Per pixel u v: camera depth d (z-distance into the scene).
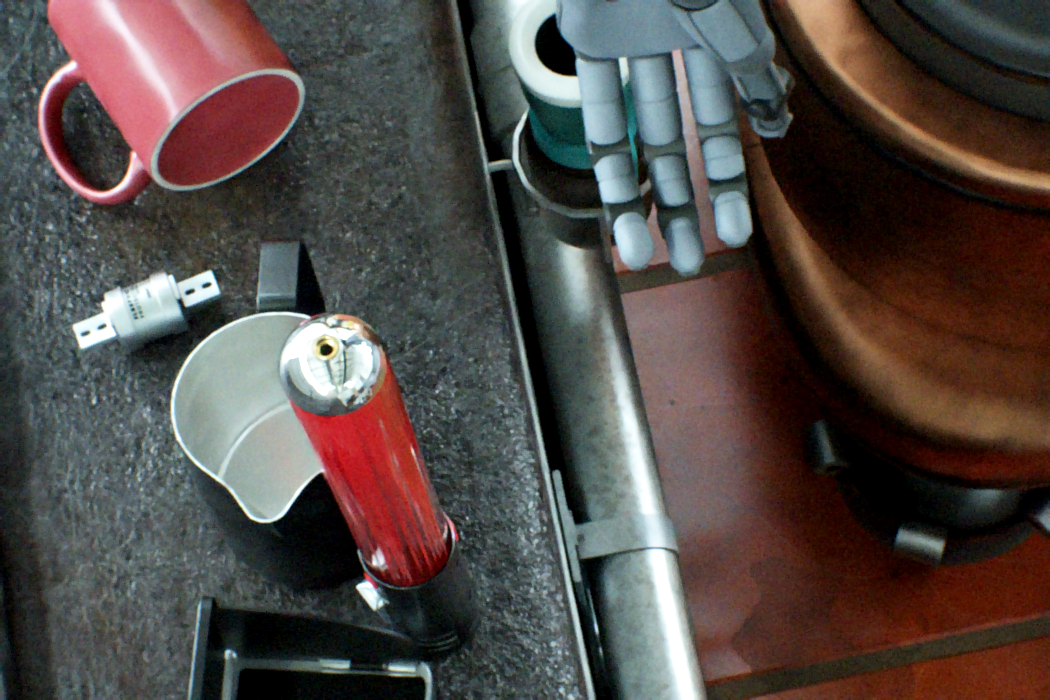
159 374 1.162
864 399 1.658
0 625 1.107
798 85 1.529
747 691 1.851
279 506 1.132
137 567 1.128
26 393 1.164
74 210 1.197
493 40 1.536
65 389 1.163
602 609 1.411
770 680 1.852
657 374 1.946
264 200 1.190
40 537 1.138
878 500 1.757
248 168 1.197
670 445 1.923
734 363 1.943
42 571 1.132
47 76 1.225
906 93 1.463
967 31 1.399
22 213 1.199
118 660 1.113
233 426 1.134
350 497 0.908
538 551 1.120
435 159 1.190
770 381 1.935
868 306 1.669
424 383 1.149
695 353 1.949
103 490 1.143
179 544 1.130
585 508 1.431
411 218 1.180
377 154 1.194
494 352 1.154
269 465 1.139
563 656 1.103
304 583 1.109
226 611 1.008
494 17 1.540
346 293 1.169
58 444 1.153
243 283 1.175
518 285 1.722
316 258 1.176
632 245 0.829
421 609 1.031
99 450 1.151
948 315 1.633
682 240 0.835
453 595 1.038
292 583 1.111
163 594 1.123
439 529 0.978
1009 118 1.451
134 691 1.107
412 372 1.151
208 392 1.085
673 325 1.959
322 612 1.113
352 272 1.172
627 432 1.439
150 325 1.147
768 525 1.893
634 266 0.835
